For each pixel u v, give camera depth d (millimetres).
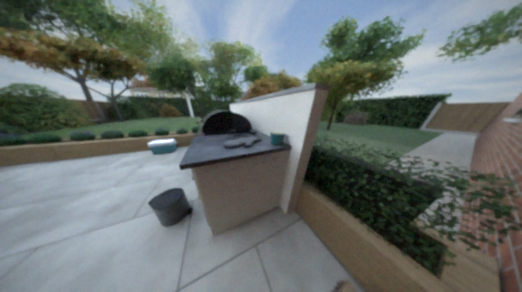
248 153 571
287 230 791
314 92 504
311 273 583
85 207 945
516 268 387
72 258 626
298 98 598
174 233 760
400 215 475
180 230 779
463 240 333
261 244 706
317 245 705
